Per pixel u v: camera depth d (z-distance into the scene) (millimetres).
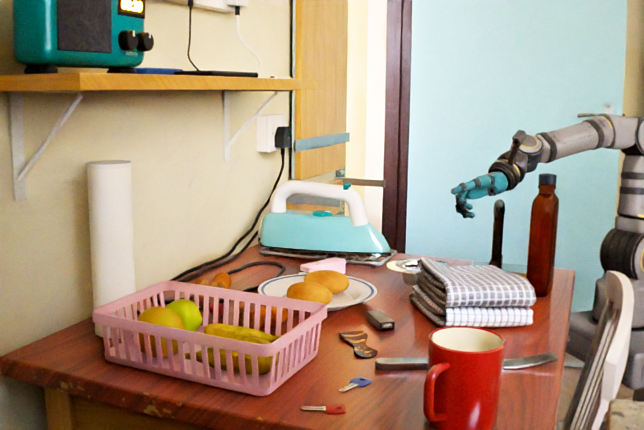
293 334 827
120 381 833
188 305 967
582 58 2568
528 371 876
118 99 1130
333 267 1328
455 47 2731
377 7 2894
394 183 2942
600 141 1419
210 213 1438
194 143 1360
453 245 2858
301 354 873
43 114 972
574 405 1181
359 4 3095
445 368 690
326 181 2045
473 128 2757
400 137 2914
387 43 2872
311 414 759
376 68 2938
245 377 801
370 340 991
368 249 1440
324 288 1120
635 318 1456
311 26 1743
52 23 795
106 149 1112
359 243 1441
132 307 953
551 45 2601
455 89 2757
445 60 2753
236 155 1523
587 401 1089
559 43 2590
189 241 1370
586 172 2629
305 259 1462
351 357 927
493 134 2733
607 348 1039
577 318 1547
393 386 834
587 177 2631
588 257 2674
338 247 1446
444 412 709
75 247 1059
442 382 706
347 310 1127
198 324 973
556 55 2601
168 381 838
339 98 1968
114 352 913
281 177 1751
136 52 958
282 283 1222
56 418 923
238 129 1523
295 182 1491
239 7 1375
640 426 410
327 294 1114
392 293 1224
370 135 2993
